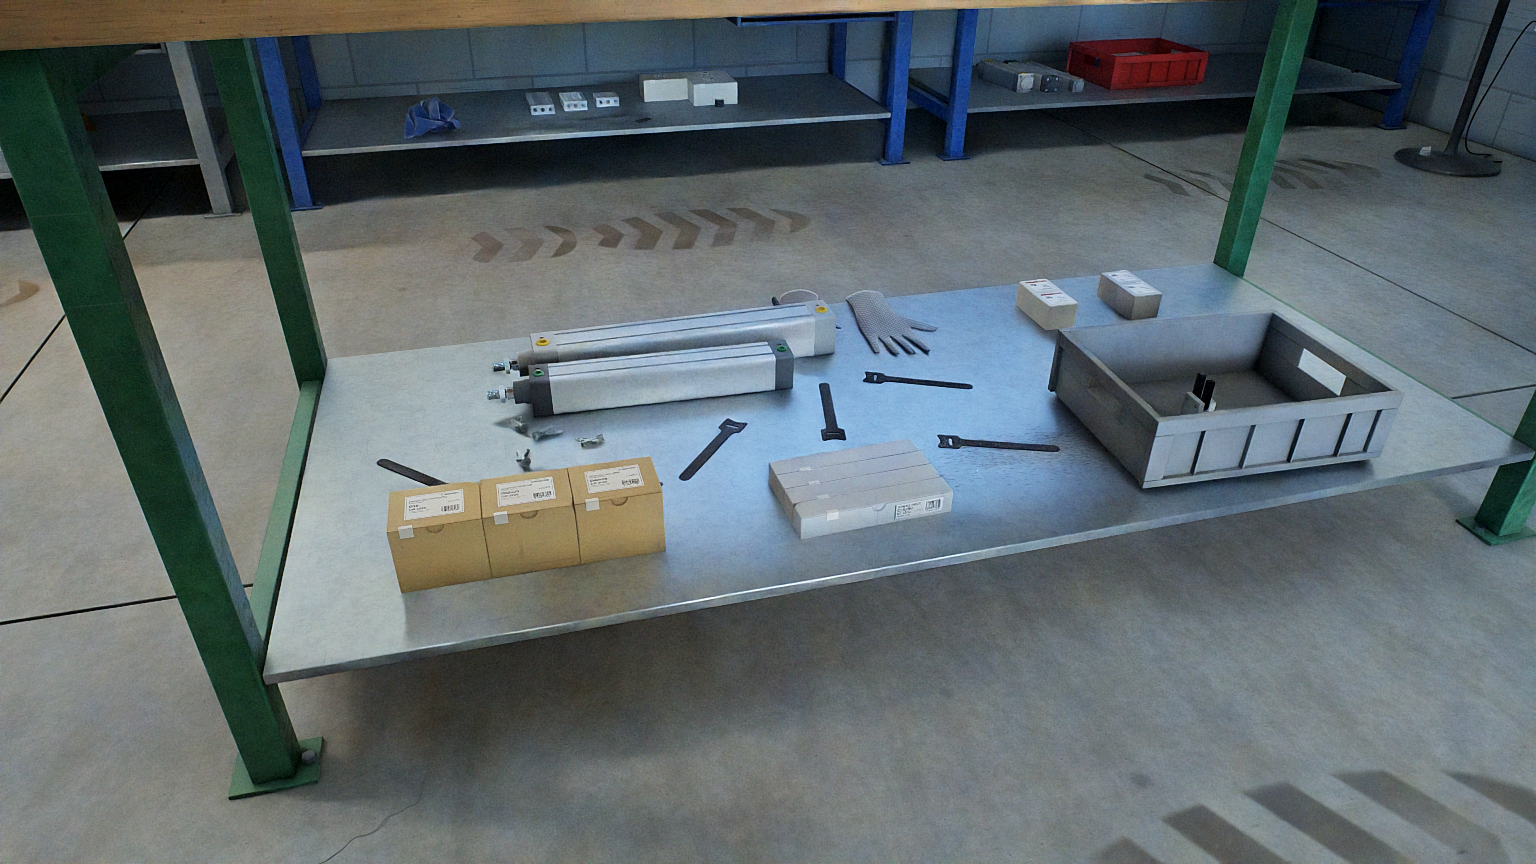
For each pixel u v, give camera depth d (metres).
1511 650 1.386
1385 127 3.835
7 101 0.756
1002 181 3.205
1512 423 1.923
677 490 1.412
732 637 1.402
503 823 1.137
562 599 1.212
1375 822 1.143
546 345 1.631
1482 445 1.530
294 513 1.400
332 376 1.693
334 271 2.528
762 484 1.426
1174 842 1.121
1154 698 1.308
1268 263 2.623
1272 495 1.411
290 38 3.302
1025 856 1.105
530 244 2.694
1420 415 1.608
